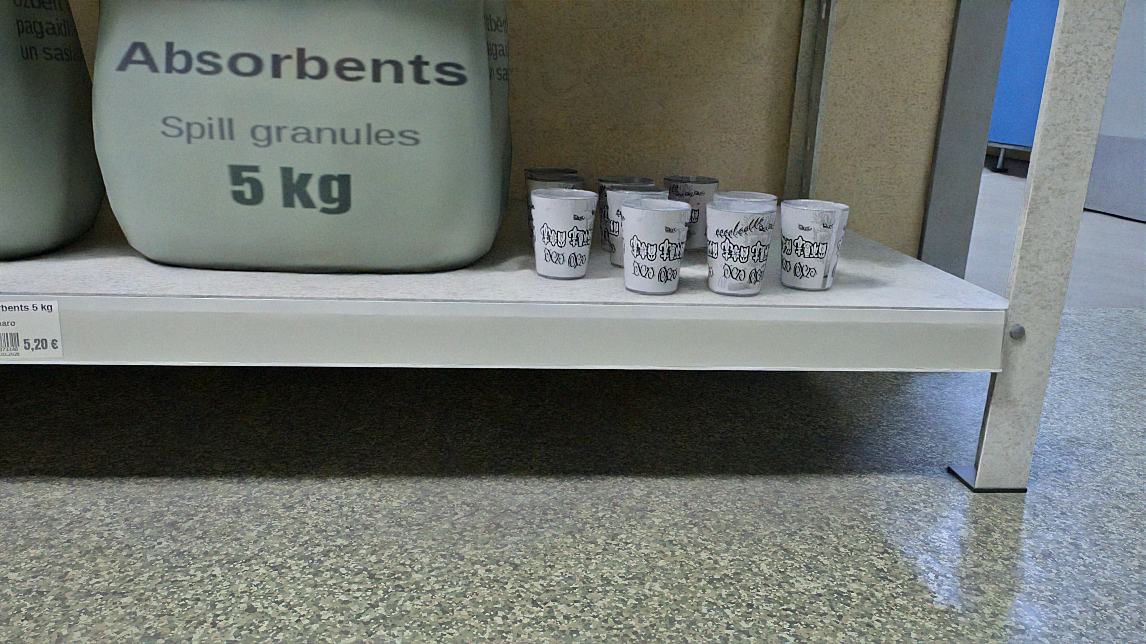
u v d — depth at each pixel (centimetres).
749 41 100.2
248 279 57.0
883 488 62.0
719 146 103.2
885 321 57.0
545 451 65.7
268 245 57.8
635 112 101.1
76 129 61.5
